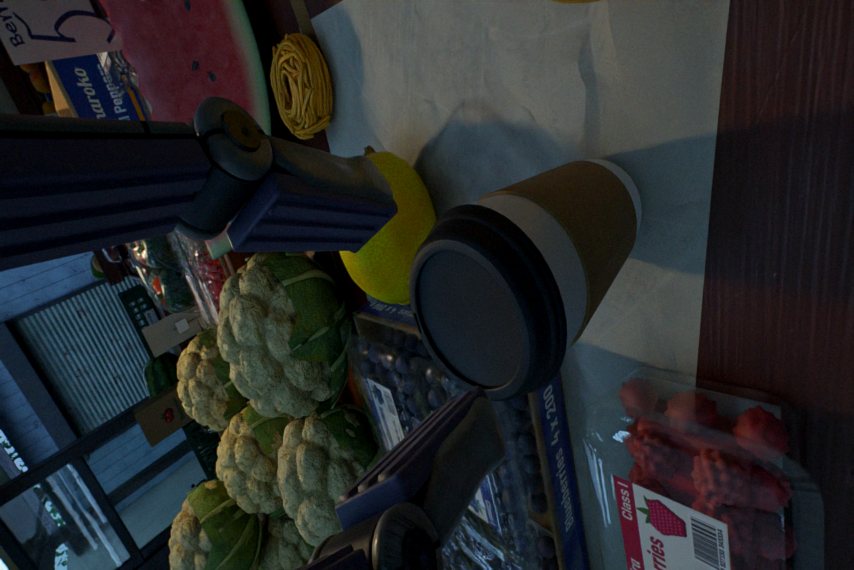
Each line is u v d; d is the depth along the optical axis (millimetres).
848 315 153
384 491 58
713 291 182
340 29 303
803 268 157
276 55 323
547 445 263
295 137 420
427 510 57
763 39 142
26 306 5107
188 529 665
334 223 82
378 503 59
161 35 356
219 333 421
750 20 142
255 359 395
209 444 2275
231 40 359
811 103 139
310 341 400
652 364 217
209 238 68
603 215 157
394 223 255
